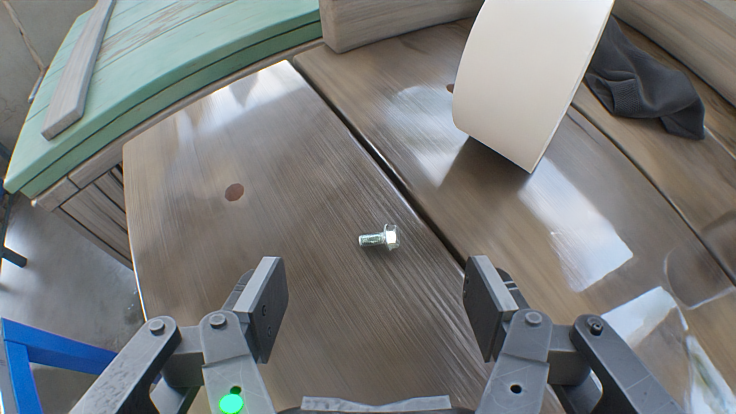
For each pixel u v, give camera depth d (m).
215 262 0.159
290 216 0.172
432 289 0.149
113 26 0.421
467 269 0.120
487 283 0.099
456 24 0.283
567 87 0.104
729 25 0.202
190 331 0.080
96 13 0.456
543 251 0.157
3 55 0.827
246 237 0.166
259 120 0.213
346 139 0.200
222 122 0.215
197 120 0.219
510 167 0.186
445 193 0.177
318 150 0.196
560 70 0.103
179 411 0.067
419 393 0.124
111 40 0.380
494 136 0.146
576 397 0.069
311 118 0.211
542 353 0.066
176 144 0.207
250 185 0.184
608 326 0.070
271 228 0.169
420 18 0.260
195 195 0.182
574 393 0.071
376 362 0.132
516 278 0.150
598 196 0.174
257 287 0.098
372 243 0.157
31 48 0.825
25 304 0.843
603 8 0.092
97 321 0.838
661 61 0.280
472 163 0.188
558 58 0.102
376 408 0.058
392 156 0.192
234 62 0.336
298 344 0.137
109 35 0.397
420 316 0.143
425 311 0.144
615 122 0.211
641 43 0.301
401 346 0.136
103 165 0.307
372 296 0.149
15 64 0.895
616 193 0.174
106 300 0.883
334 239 0.165
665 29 0.280
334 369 0.131
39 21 0.862
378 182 0.182
